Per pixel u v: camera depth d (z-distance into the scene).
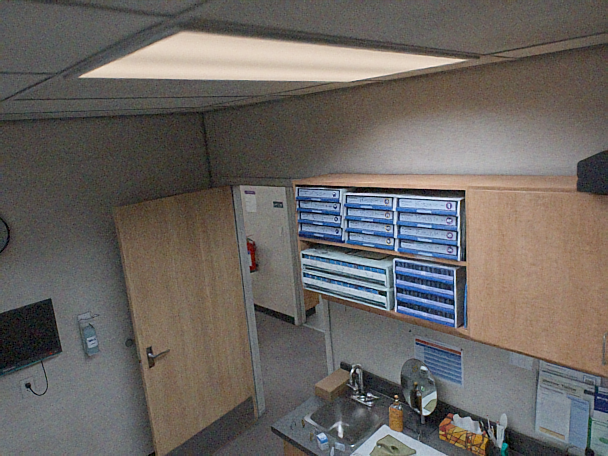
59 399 2.846
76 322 2.883
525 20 1.025
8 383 2.636
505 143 1.874
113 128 2.952
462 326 1.876
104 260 2.979
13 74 1.094
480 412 2.219
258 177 3.095
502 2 0.836
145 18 0.710
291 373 4.445
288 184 2.871
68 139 2.762
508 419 2.119
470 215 1.704
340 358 2.870
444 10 0.857
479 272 1.725
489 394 2.164
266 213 5.519
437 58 1.461
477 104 1.924
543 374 1.928
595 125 1.635
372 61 1.392
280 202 5.280
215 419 3.400
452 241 1.789
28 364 2.635
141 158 3.105
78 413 2.937
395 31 1.014
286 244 5.365
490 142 1.918
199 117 3.405
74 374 2.900
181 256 3.073
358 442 2.261
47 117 2.585
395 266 2.025
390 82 2.205
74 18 0.690
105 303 3.006
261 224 5.636
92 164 2.875
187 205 3.083
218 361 3.385
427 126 2.112
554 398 1.895
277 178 2.935
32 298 2.690
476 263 1.726
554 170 1.762
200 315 3.229
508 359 2.058
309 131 2.662
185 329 3.138
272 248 5.575
